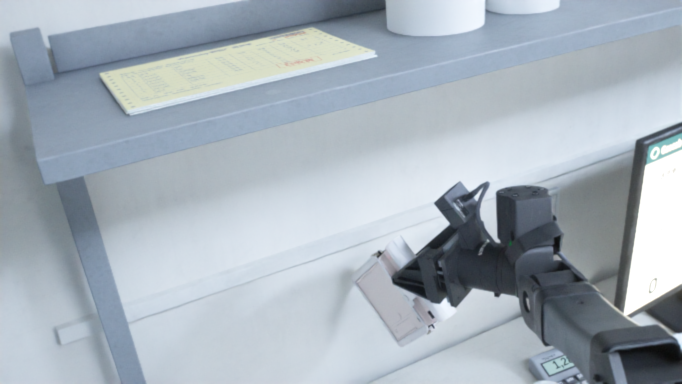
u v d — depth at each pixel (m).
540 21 0.704
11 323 0.795
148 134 0.499
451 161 1.019
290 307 0.985
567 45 0.660
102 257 0.759
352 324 1.057
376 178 0.965
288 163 0.887
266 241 0.920
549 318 0.607
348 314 1.044
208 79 0.597
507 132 1.050
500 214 0.745
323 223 0.953
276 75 0.588
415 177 0.998
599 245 1.278
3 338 0.798
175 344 0.917
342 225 0.970
